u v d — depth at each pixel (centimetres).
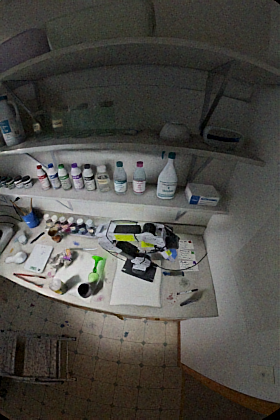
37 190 73.1
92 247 93.7
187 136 44.1
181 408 52.2
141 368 86.6
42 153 71.6
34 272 75.3
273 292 31.3
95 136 49.1
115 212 98.9
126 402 60.1
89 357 91.9
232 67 24.3
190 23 26.5
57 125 46.4
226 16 20.7
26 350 71.9
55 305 128.3
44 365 70.5
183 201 66.7
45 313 119.3
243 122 49.0
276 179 37.0
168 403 58.0
